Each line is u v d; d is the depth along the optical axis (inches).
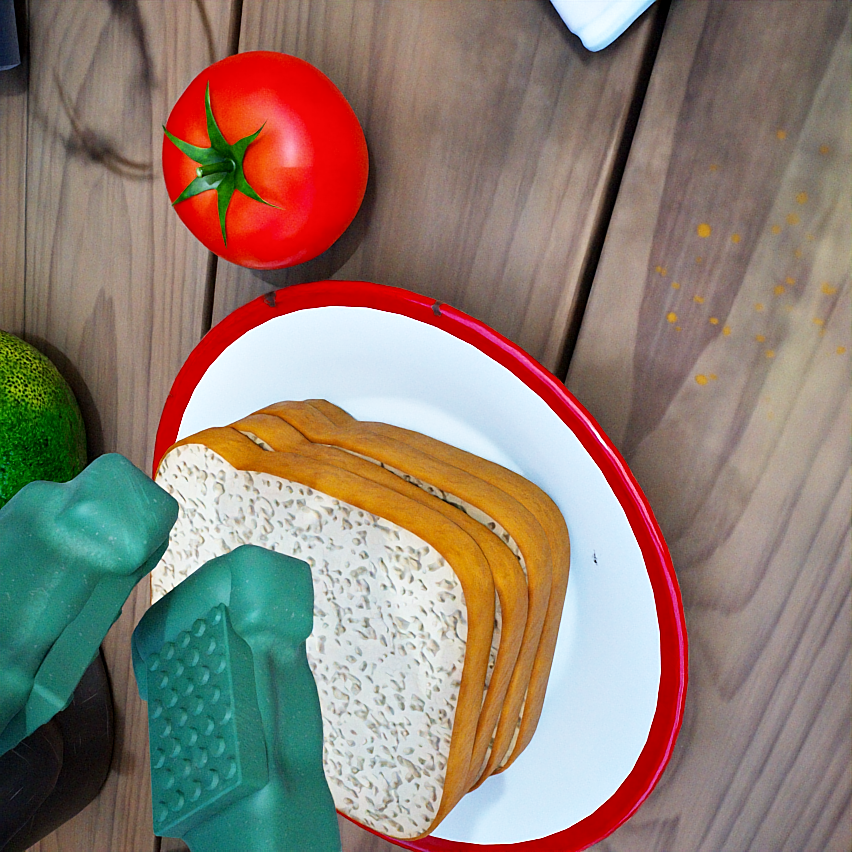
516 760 13.23
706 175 9.92
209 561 6.82
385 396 12.81
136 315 14.97
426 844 13.97
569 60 10.31
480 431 12.18
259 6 12.13
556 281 11.15
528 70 10.58
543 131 10.69
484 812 13.48
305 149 10.50
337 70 11.82
